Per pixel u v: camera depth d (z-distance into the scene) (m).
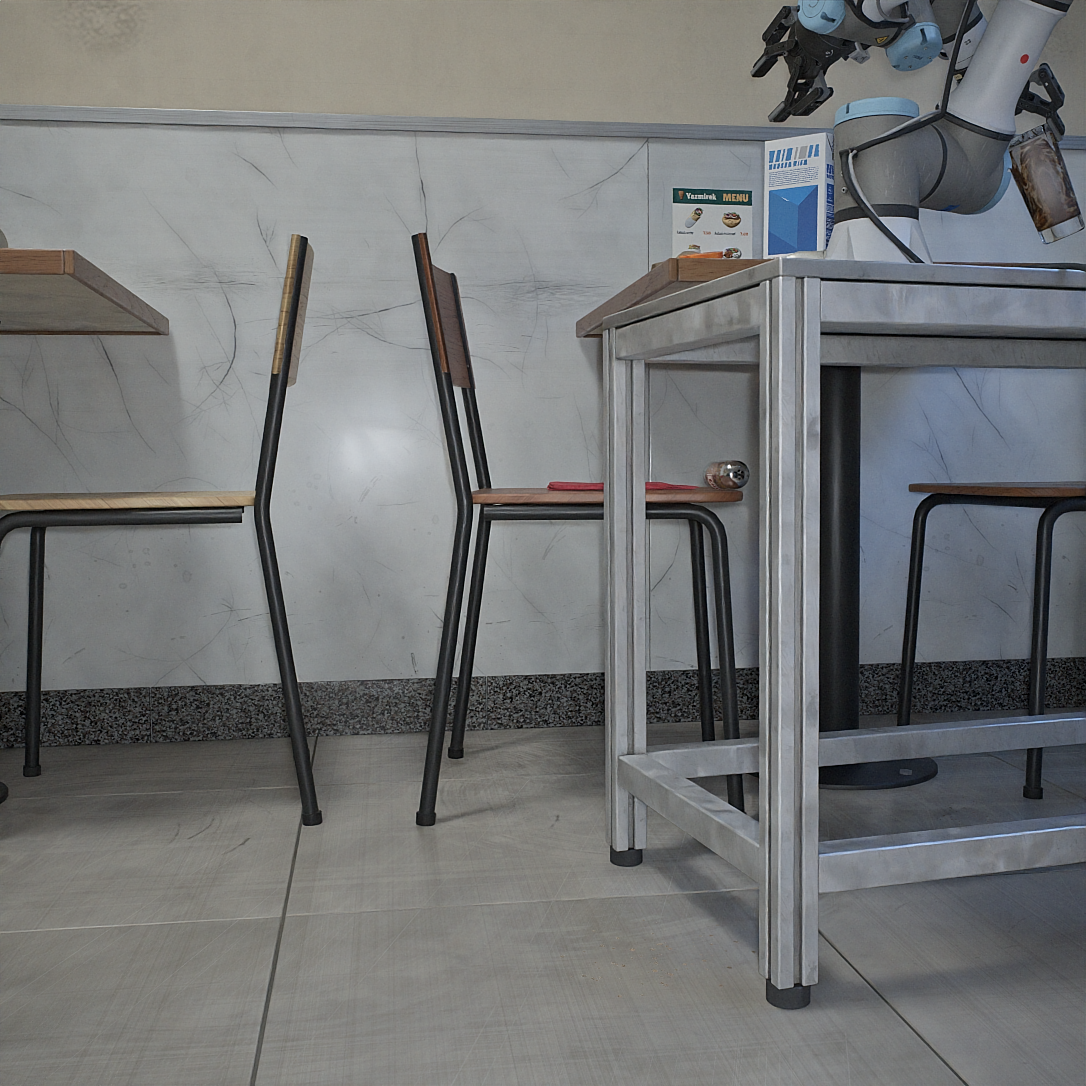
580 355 2.311
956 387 2.417
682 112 2.312
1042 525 1.814
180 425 2.219
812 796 1.119
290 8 2.205
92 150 2.173
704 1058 1.036
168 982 1.198
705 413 2.351
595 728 2.325
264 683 2.258
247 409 2.233
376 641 2.288
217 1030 1.096
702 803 1.300
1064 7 1.304
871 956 1.246
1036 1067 1.016
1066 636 2.478
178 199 2.197
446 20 2.244
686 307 1.301
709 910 1.378
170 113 2.179
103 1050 1.060
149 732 2.233
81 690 2.213
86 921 1.362
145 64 2.177
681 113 2.312
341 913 1.378
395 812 1.776
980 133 1.359
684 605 2.365
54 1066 1.032
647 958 1.246
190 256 2.205
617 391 1.490
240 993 1.172
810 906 1.124
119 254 2.188
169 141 2.190
